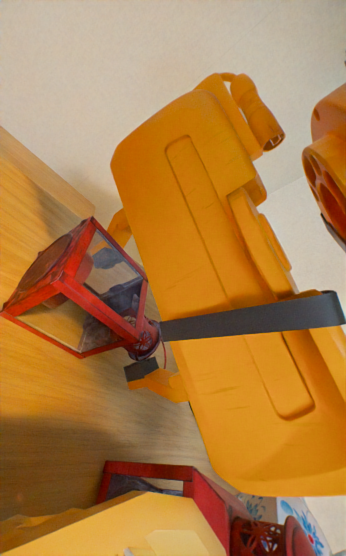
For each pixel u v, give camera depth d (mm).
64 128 651
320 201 118
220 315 106
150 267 136
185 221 124
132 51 527
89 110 617
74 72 557
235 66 546
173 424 215
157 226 134
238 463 104
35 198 191
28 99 600
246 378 105
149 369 153
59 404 141
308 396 94
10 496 108
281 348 100
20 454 117
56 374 147
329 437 85
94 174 756
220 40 512
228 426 108
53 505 119
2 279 144
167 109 133
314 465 86
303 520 165
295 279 615
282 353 99
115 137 668
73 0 469
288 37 508
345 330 499
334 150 82
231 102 127
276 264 90
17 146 609
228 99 128
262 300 104
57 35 508
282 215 733
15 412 122
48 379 142
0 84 576
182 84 573
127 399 184
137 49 525
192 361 119
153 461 180
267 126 115
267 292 101
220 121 116
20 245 163
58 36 510
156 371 154
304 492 88
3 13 484
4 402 120
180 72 555
